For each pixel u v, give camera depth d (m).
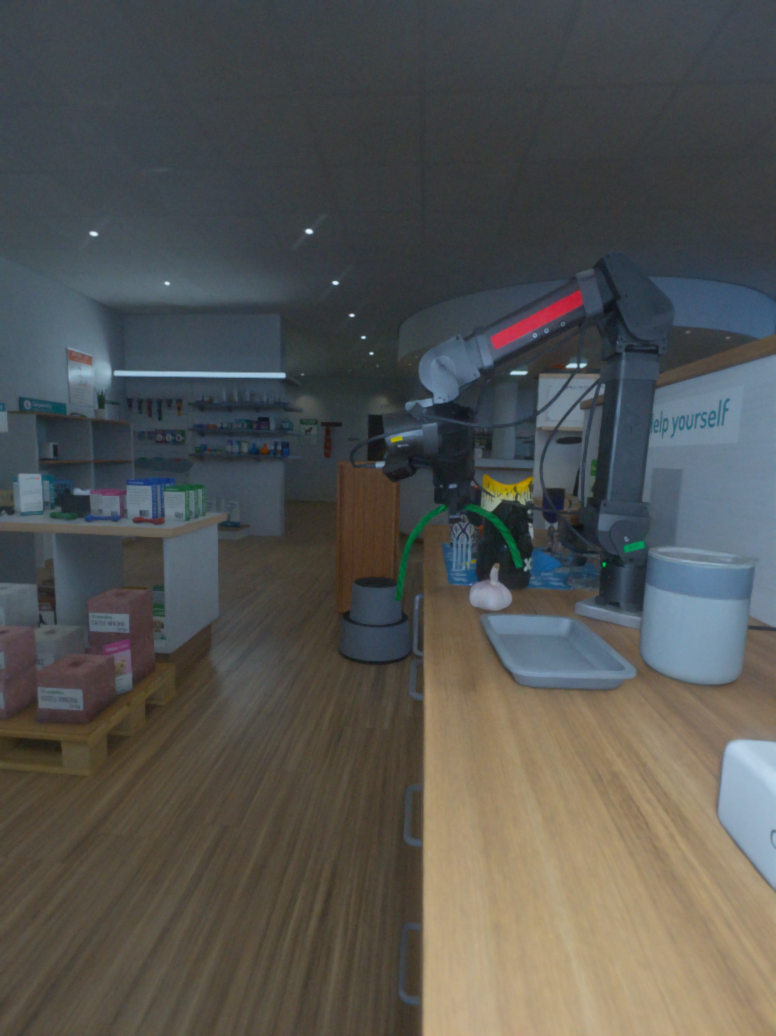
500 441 8.847
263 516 6.754
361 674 2.573
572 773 0.341
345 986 1.062
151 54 2.254
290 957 1.120
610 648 0.512
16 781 1.684
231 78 2.387
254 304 6.029
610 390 0.653
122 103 2.579
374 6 1.984
